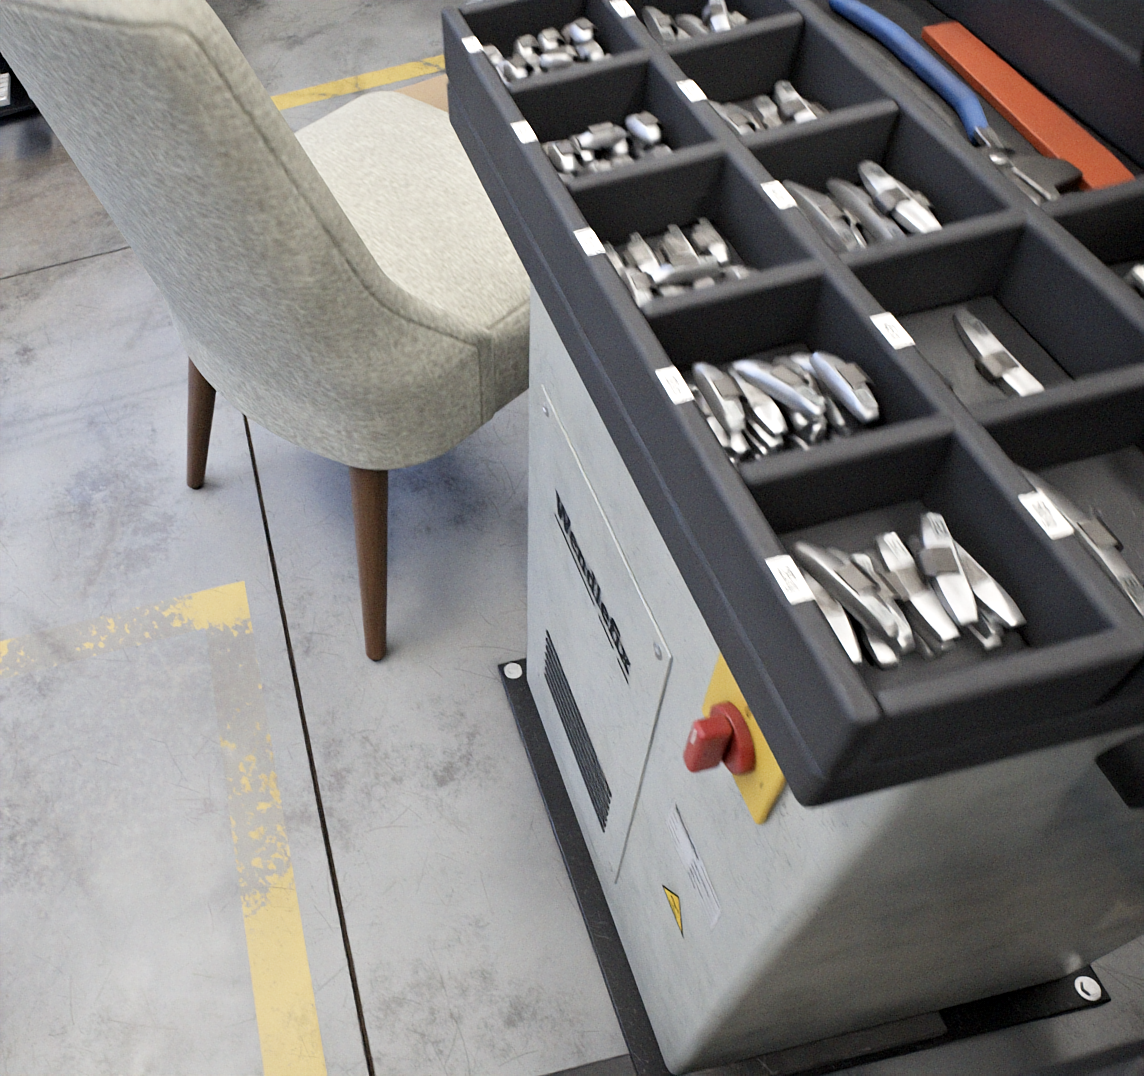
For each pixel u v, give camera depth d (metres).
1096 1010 1.017
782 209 0.472
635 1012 1.064
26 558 1.586
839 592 0.368
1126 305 0.406
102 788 1.325
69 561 1.570
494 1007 1.098
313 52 2.432
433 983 1.122
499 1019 1.090
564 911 1.148
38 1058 1.134
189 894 1.223
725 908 0.676
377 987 1.128
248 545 1.538
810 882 0.518
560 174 0.553
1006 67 0.579
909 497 0.412
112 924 1.214
